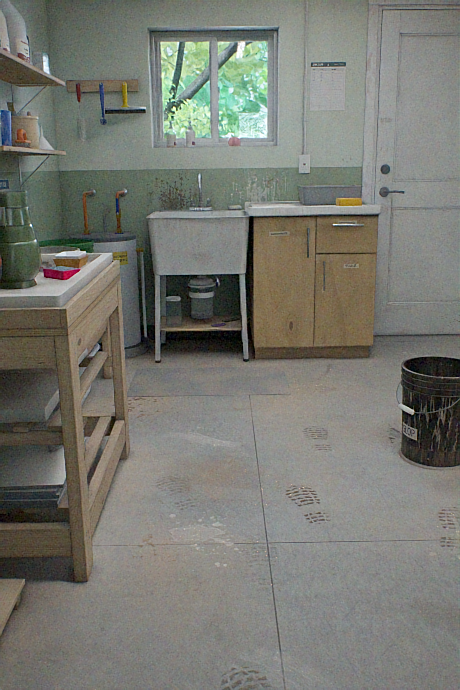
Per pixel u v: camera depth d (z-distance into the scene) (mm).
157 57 4245
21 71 2928
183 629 1720
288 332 3995
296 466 2640
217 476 2564
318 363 4003
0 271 1859
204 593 1863
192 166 4309
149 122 4237
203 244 3851
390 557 2021
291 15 4085
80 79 4167
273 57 4291
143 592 1871
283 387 3553
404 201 4380
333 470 2601
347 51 4141
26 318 1720
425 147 4304
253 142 4394
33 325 1725
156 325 3998
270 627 1723
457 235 4452
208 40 4237
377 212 3788
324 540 2118
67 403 1781
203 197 4360
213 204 4372
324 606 1802
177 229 3821
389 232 4431
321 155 4300
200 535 2156
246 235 3849
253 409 3263
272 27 4149
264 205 4144
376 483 2491
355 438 2901
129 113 4222
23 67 2813
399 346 4350
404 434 2696
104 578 1937
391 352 4214
